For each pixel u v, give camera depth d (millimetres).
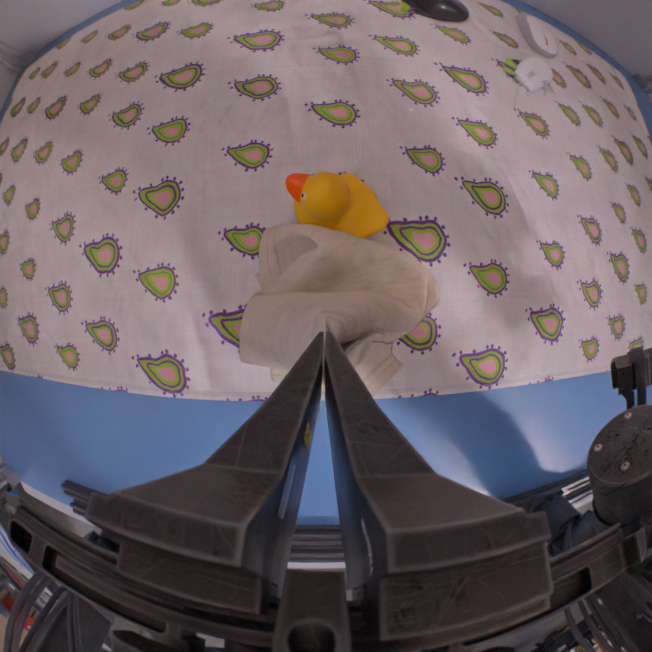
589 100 247
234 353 286
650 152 257
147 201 260
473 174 267
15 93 196
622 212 275
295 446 63
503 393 303
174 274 273
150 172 255
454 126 259
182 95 243
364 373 290
